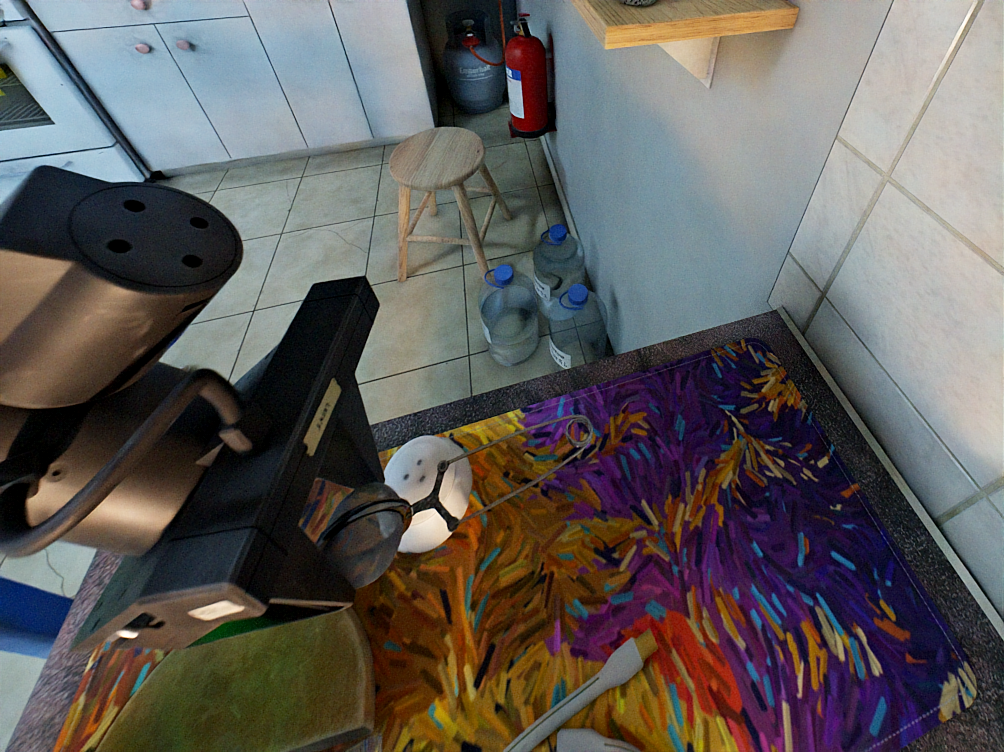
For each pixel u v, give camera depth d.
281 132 1.910
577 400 0.396
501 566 0.308
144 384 0.193
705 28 0.371
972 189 0.271
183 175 1.948
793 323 0.458
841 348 0.399
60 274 0.145
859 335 0.376
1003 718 0.261
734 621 0.289
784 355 0.435
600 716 0.258
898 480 0.352
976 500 0.298
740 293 0.558
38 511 0.164
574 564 0.310
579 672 0.271
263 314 1.417
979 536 0.299
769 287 0.494
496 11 2.462
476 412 0.390
